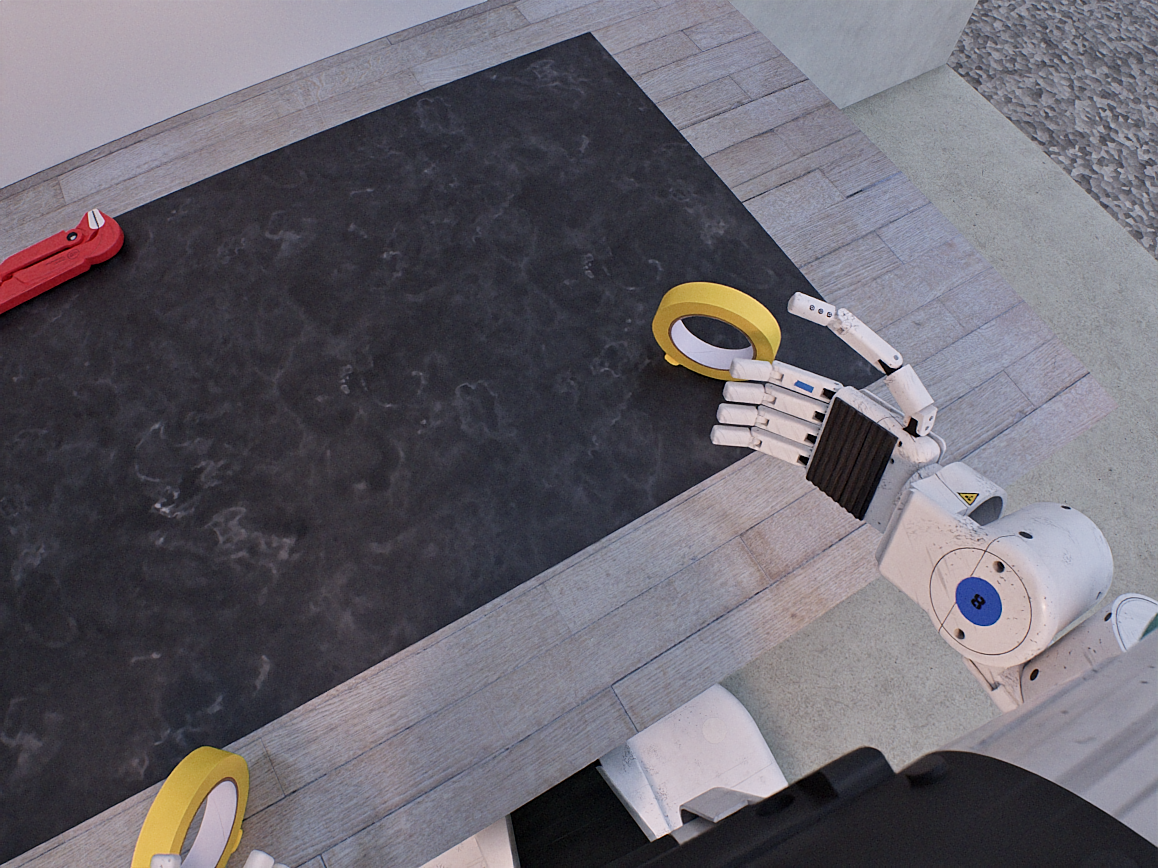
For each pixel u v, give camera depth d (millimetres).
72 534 657
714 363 728
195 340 746
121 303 763
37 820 556
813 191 856
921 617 1360
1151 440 1531
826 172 869
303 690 609
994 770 96
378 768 587
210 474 686
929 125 1902
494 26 961
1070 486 1480
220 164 848
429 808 576
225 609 635
